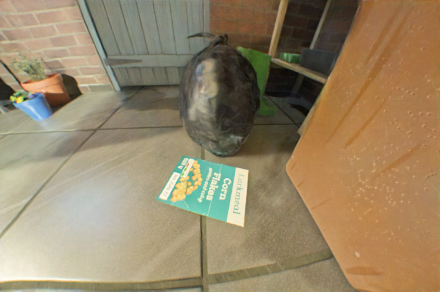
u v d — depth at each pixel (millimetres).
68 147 519
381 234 172
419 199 129
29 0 569
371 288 180
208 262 274
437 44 103
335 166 255
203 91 298
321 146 288
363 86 187
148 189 401
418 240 128
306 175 347
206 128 366
